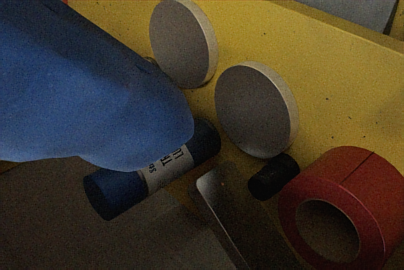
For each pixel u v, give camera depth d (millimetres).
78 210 769
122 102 61
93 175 512
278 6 447
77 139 63
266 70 485
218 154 638
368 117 422
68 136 61
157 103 75
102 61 57
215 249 720
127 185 516
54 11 53
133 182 521
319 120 470
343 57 415
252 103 512
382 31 719
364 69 404
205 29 525
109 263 683
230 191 595
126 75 62
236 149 601
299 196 436
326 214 488
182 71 588
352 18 752
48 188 810
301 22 434
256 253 575
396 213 396
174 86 84
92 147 70
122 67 62
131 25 664
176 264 691
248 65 493
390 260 477
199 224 762
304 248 464
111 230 737
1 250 686
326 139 474
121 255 697
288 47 460
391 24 731
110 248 707
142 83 71
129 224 751
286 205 457
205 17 530
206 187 579
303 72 459
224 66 547
